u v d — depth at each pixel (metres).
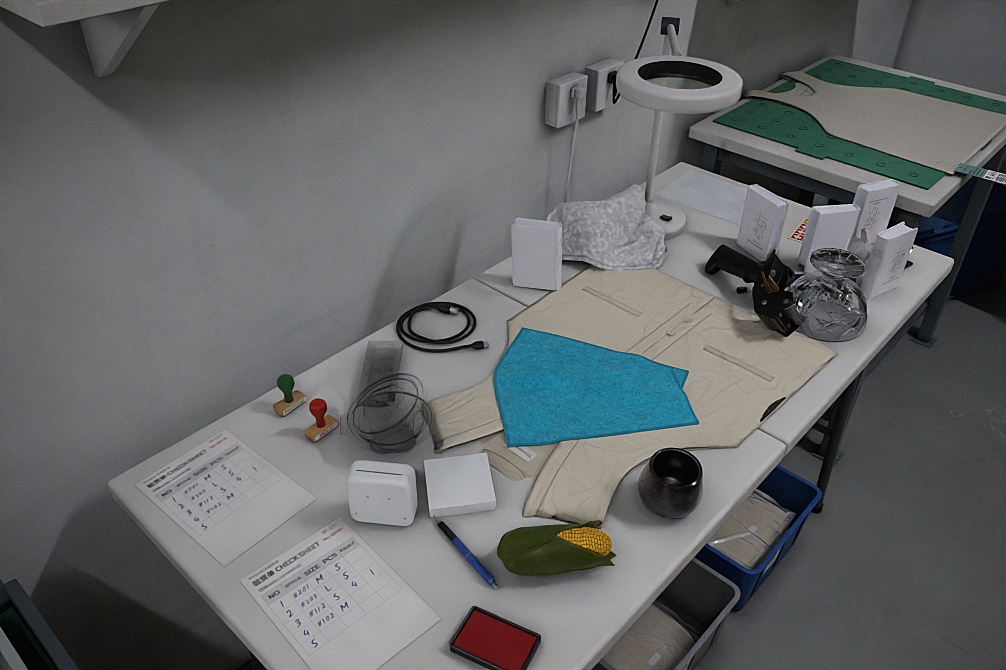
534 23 1.464
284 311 1.308
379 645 0.926
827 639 1.765
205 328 1.206
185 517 1.072
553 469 1.144
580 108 1.615
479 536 1.055
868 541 1.982
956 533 2.005
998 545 1.975
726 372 1.324
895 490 2.118
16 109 0.891
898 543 1.978
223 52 1.045
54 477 1.119
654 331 1.413
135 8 0.793
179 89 1.022
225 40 1.040
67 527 1.169
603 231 1.590
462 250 1.583
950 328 2.705
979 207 2.336
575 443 1.188
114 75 0.955
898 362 2.554
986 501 2.090
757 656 1.731
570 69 1.598
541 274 1.501
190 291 1.160
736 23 2.016
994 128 2.012
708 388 1.291
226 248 1.175
